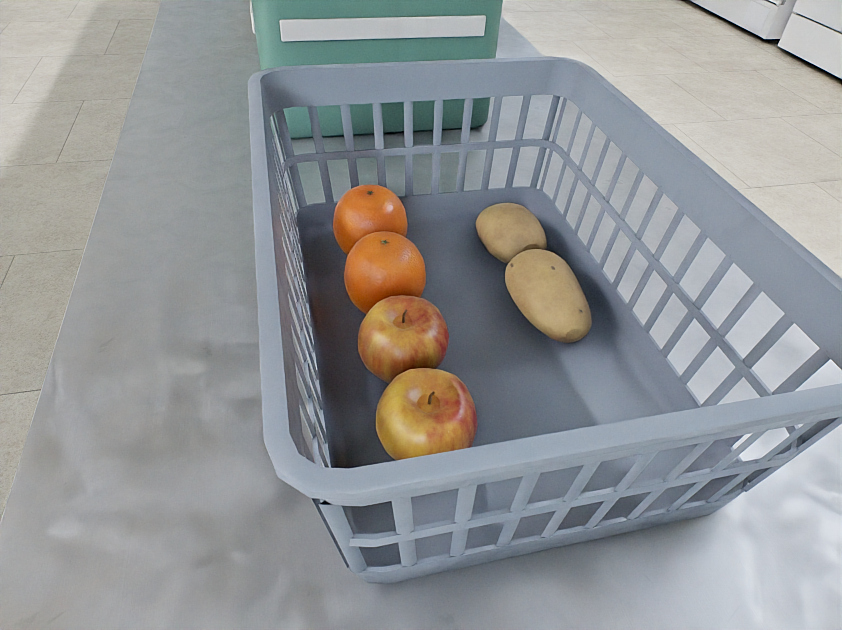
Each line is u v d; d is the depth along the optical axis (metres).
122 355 0.502
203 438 0.444
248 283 0.580
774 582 0.383
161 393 0.474
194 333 0.526
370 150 0.609
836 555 0.399
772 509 0.422
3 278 0.900
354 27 0.724
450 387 0.413
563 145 0.834
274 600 0.360
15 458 0.672
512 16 2.028
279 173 0.526
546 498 0.416
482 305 0.566
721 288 0.609
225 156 0.765
